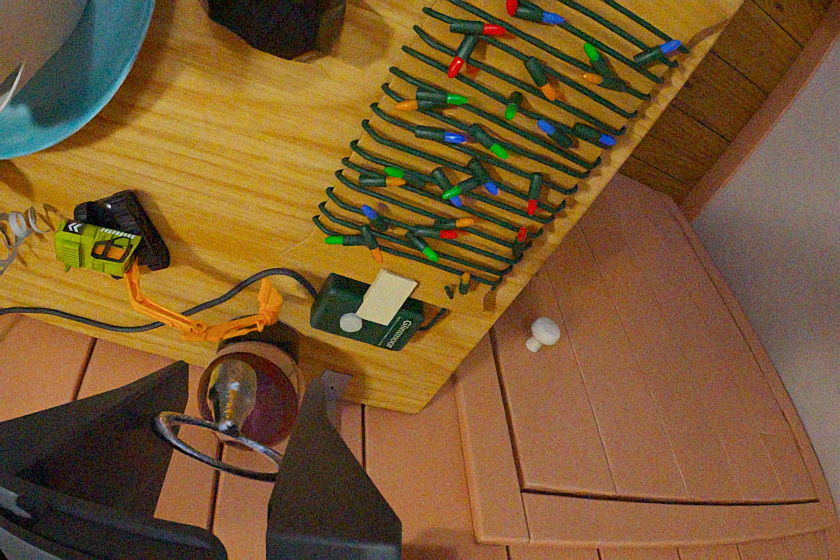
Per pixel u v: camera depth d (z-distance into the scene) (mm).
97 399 115
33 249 354
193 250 370
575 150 321
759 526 620
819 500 731
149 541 72
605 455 596
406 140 308
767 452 751
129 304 399
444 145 312
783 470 738
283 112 309
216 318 416
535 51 278
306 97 304
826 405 868
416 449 507
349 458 107
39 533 65
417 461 498
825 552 664
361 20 277
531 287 760
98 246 312
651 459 622
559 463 554
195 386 447
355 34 282
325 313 389
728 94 1165
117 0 246
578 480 549
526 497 504
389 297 382
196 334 310
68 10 219
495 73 274
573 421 609
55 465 88
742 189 1203
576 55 280
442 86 288
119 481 114
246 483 410
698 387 784
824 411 868
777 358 1005
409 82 274
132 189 332
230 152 322
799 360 955
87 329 414
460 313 434
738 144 1230
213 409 147
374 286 374
